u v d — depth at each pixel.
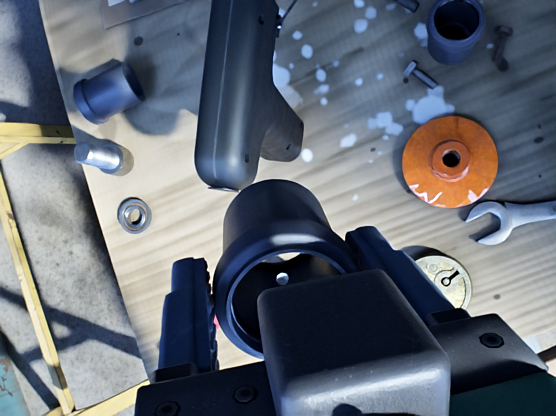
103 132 0.525
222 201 0.493
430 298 0.128
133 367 1.432
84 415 1.088
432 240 0.449
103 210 0.521
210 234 0.495
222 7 0.326
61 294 1.491
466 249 0.443
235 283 0.143
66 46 0.539
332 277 0.094
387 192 0.459
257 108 0.340
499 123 0.440
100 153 0.467
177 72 0.509
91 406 1.146
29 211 1.527
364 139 0.465
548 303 0.426
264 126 0.360
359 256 0.160
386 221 0.458
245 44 0.324
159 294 0.504
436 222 0.449
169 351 0.119
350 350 0.075
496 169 0.431
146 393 0.096
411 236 0.453
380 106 0.463
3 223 1.270
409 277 0.137
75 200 1.492
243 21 0.323
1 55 1.577
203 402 0.093
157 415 0.091
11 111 1.557
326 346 0.076
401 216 0.456
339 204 0.468
